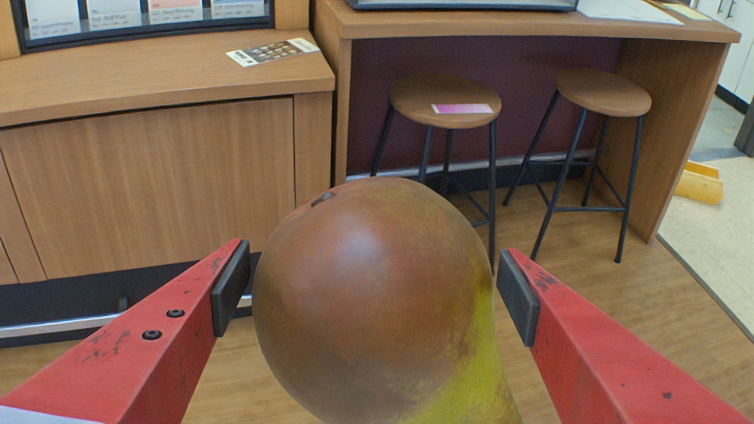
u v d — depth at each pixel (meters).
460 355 0.128
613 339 0.097
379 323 0.119
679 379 0.083
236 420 1.372
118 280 1.437
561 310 0.109
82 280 1.399
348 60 1.267
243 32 1.418
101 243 1.315
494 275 1.896
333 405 0.127
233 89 1.161
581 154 2.210
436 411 0.130
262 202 1.394
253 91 1.178
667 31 1.448
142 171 1.237
